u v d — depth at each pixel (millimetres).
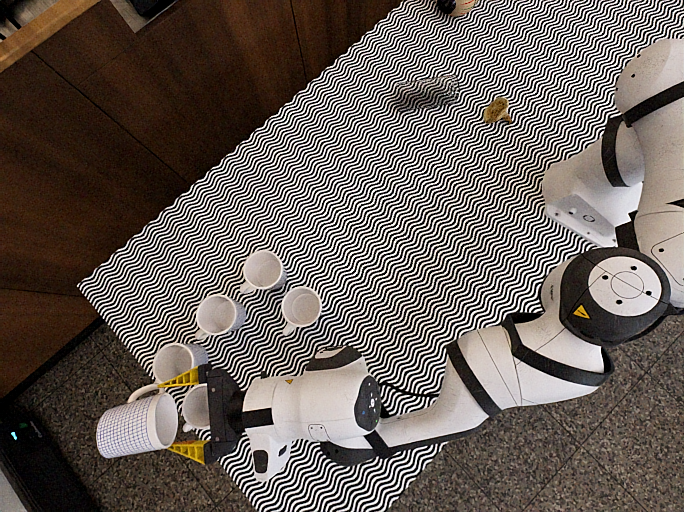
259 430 473
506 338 476
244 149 868
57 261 1057
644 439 1369
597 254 416
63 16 627
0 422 1259
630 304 387
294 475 716
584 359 440
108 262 821
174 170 1122
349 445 526
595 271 407
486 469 1367
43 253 997
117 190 1016
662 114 472
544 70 882
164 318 790
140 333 785
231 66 976
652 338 1443
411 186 833
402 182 836
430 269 792
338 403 442
